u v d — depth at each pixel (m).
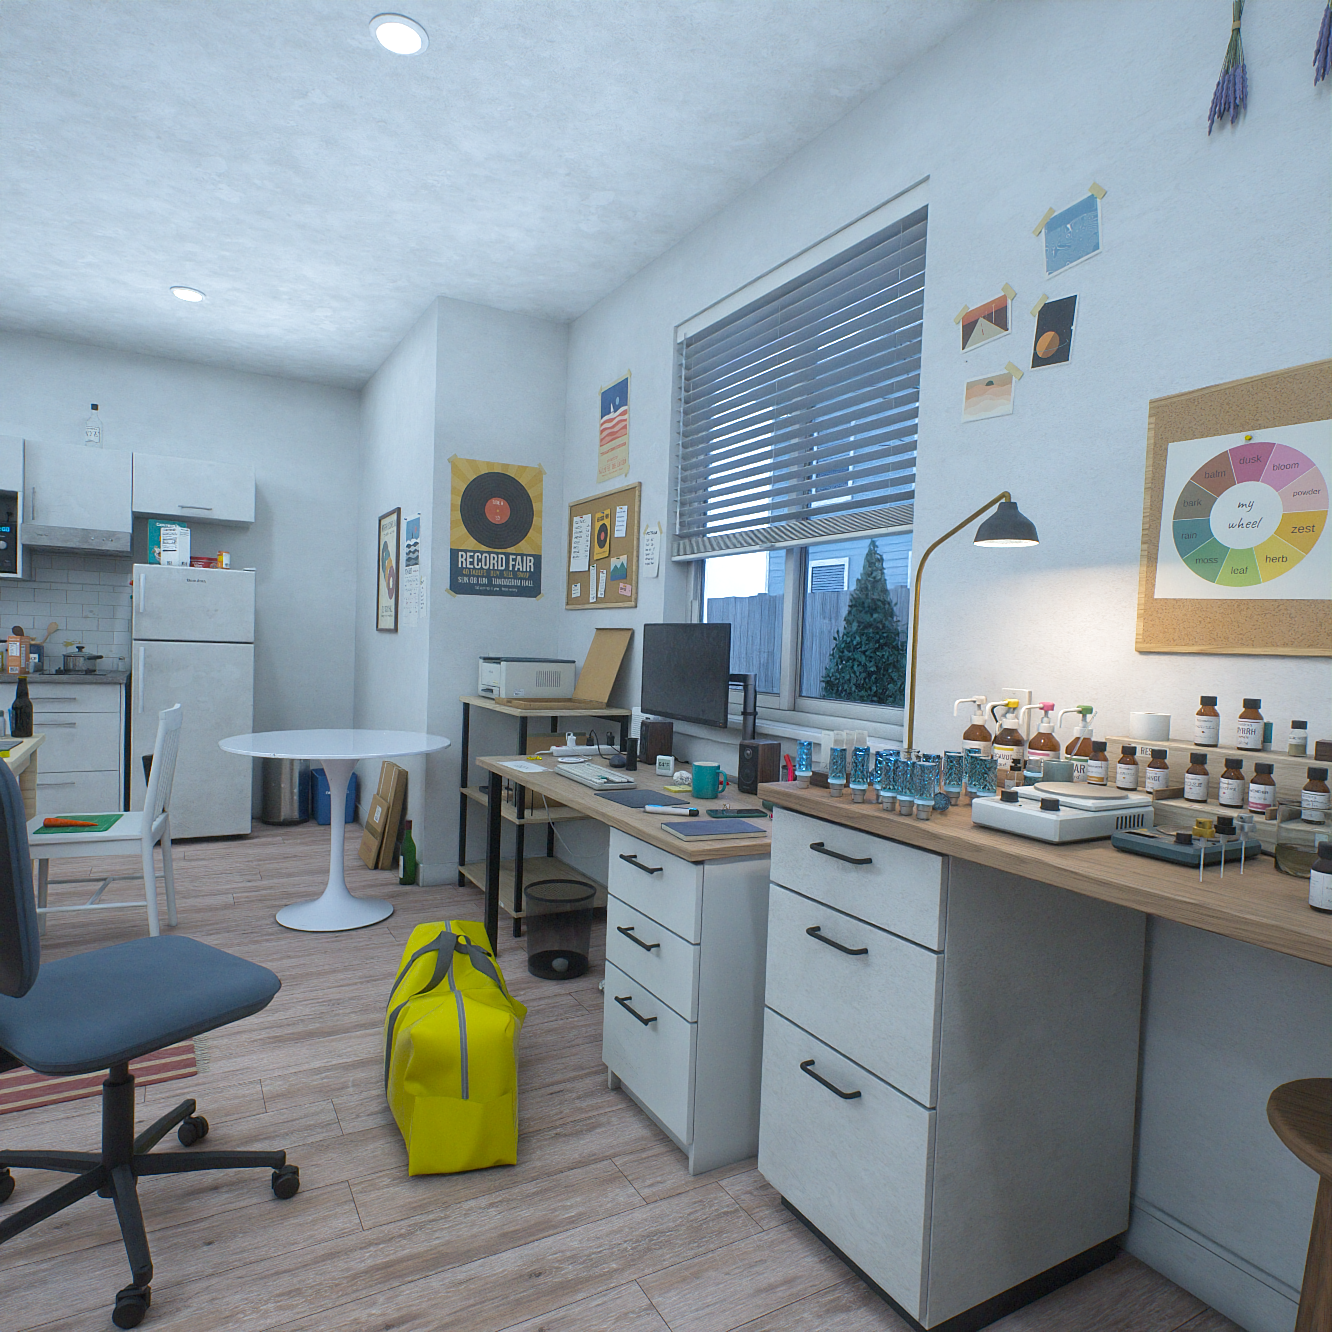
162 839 3.347
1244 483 1.546
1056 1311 1.553
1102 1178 1.641
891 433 2.380
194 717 4.614
